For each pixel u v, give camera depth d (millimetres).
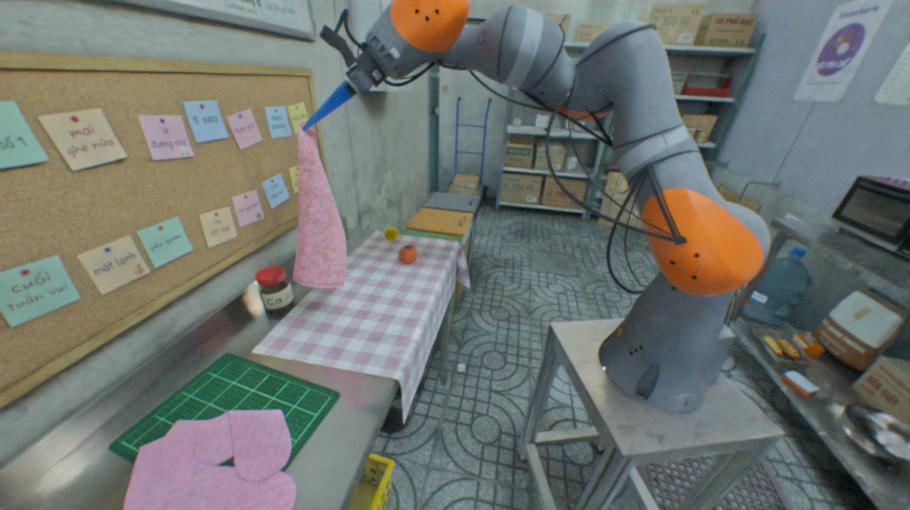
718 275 512
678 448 612
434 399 1479
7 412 424
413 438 1313
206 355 669
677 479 1207
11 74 383
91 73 458
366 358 680
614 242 3057
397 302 855
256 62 753
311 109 956
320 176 656
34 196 418
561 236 3130
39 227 426
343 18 551
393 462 1054
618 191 3252
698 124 2972
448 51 676
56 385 473
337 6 1029
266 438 515
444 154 3921
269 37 780
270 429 526
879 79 1654
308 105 940
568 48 2981
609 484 654
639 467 1239
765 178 2364
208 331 706
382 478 1010
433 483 1168
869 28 1731
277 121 828
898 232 1170
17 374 422
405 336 742
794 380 1366
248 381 615
